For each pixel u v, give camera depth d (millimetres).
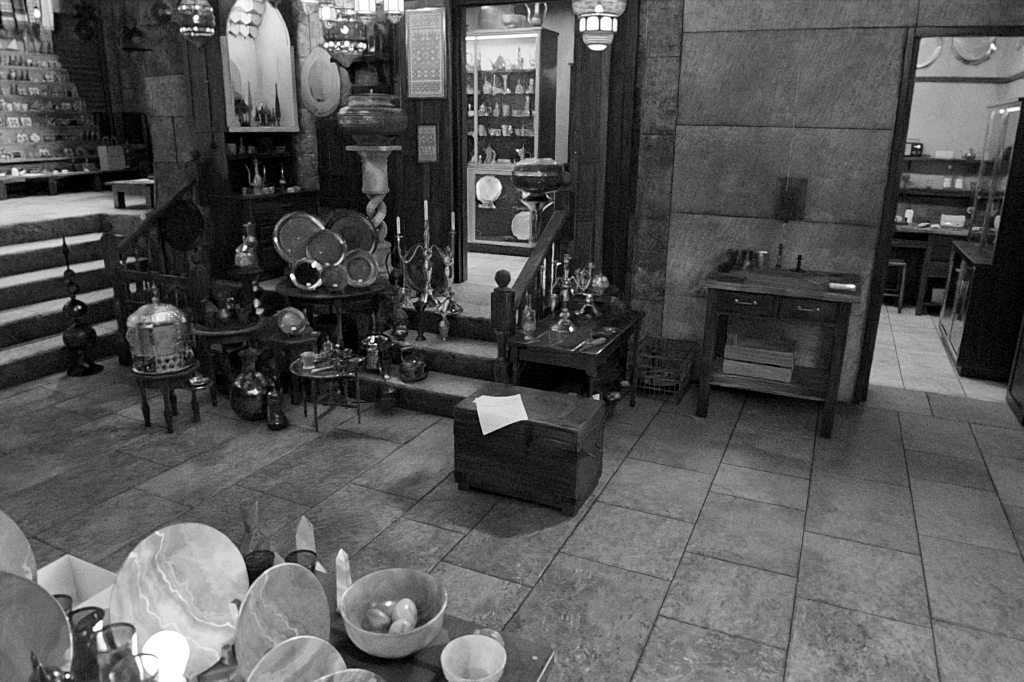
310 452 3764
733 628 2445
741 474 3571
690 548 2927
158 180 5922
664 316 4904
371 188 5232
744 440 3970
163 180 5893
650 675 2228
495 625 2456
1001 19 3651
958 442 3950
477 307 4916
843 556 2867
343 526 3064
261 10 5739
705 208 4598
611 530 3059
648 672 2241
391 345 4497
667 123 4555
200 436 3936
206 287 4580
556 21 8086
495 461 3245
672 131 4557
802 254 4409
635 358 4346
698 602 2584
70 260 5833
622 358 5284
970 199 6724
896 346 5784
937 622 2461
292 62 5805
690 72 4420
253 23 5765
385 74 5514
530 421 3109
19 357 4674
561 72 8219
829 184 4241
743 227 4521
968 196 6792
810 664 2270
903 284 6790
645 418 4267
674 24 4378
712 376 4301
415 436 3990
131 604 1019
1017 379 4413
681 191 4631
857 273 4300
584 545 2946
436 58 5154
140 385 3957
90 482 3392
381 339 4455
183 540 1087
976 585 2665
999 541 2962
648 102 4572
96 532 2967
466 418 3252
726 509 3236
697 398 4596
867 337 4373
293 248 4932
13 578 789
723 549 2920
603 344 3613
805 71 4134
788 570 2776
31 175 7723
